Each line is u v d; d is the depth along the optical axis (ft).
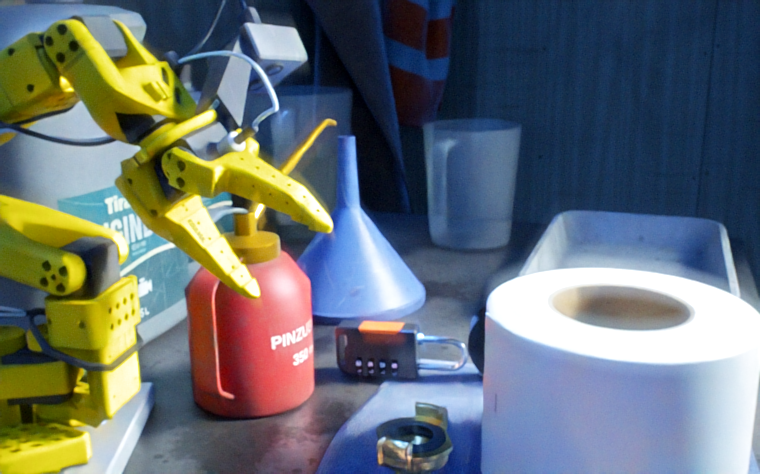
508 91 7.057
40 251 1.440
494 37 6.982
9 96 1.384
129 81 1.368
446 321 2.430
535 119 7.037
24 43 1.354
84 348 1.487
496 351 1.489
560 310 1.636
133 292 1.591
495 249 3.178
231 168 1.343
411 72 5.782
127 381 1.603
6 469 1.479
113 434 1.675
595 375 1.326
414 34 5.718
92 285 1.493
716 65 6.435
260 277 1.801
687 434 1.333
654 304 1.624
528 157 7.142
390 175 4.749
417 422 1.505
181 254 2.414
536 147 7.096
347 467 1.636
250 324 1.781
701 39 6.426
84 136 1.969
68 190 1.946
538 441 1.419
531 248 3.186
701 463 1.357
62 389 1.576
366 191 4.810
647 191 6.863
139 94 1.367
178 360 2.173
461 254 3.116
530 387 1.410
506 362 1.457
